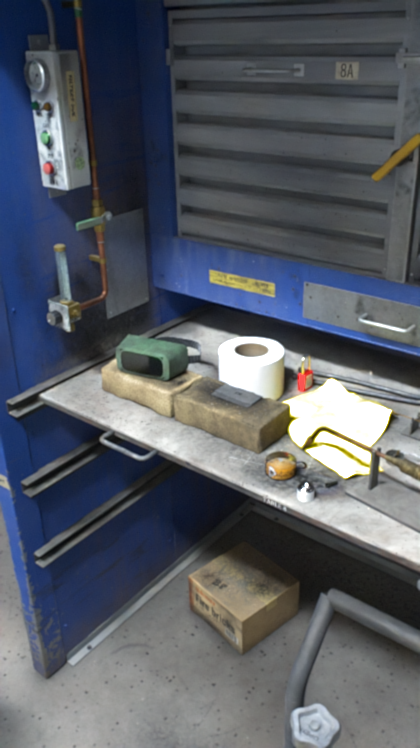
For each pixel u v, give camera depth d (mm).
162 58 1596
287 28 1394
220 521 2554
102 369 1625
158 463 2148
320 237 1535
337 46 1384
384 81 1311
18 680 1997
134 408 1576
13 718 1887
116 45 1585
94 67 1553
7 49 1373
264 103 1490
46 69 1364
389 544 1145
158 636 2127
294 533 2537
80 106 1436
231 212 1660
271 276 1630
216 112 1578
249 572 2167
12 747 1811
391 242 1409
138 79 1665
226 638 2093
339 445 1374
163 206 1765
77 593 2003
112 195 1699
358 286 1492
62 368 1720
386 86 1326
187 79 1600
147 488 2096
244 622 1999
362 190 1421
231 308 2240
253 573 2164
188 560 2418
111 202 1702
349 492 1261
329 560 2405
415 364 1736
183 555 2406
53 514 1834
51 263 1604
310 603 2230
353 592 2268
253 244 1650
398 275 1427
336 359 1775
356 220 1455
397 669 1995
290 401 1579
